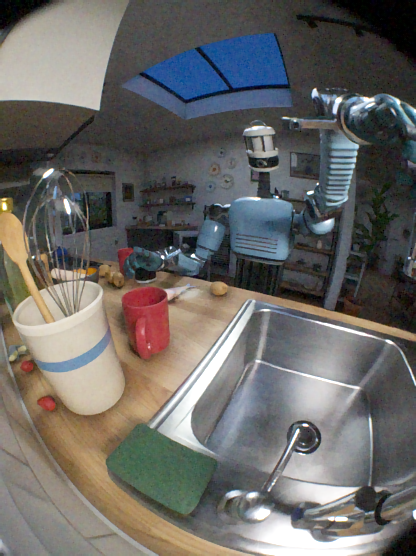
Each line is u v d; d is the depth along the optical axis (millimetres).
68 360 146
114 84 884
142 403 217
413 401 128
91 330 164
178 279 654
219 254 3264
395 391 201
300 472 196
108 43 137
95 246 2980
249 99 1350
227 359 300
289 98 1114
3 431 63
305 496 82
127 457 121
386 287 3109
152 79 1127
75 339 148
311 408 332
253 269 814
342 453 199
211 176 2868
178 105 1649
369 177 2274
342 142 148
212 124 1989
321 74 481
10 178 571
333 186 250
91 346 165
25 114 159
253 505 61
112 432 170
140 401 220
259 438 289
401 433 115
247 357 483
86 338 159
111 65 600
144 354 259
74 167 2196
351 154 158
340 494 66
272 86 1105
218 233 825
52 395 199
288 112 1303
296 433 111
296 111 1226
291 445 102
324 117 113
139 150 3034
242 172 2571
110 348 201
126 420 189
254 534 57
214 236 826
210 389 251
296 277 2751
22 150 459
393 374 235
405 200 2887
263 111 1429
